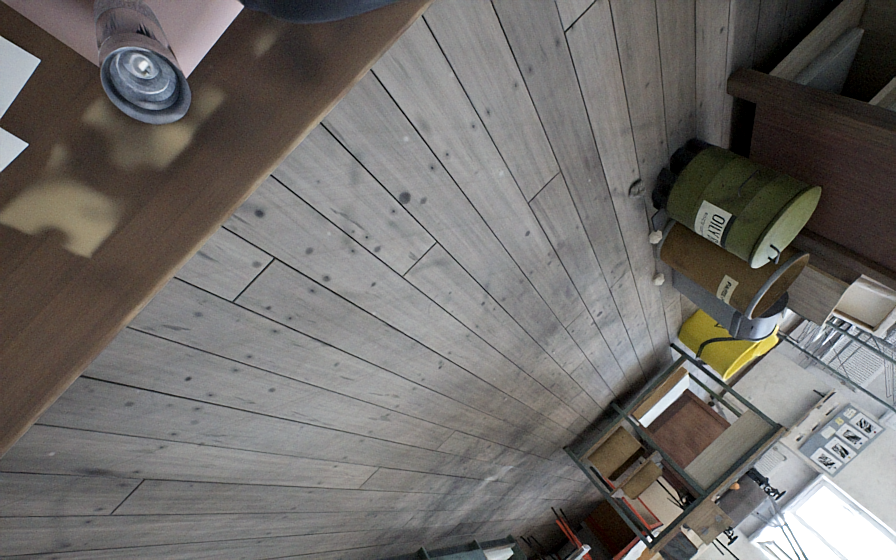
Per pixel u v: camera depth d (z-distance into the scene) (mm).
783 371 6087
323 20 72
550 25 960
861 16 1500
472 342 1590
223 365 1021
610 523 6224
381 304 1198
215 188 220
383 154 922
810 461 5576
